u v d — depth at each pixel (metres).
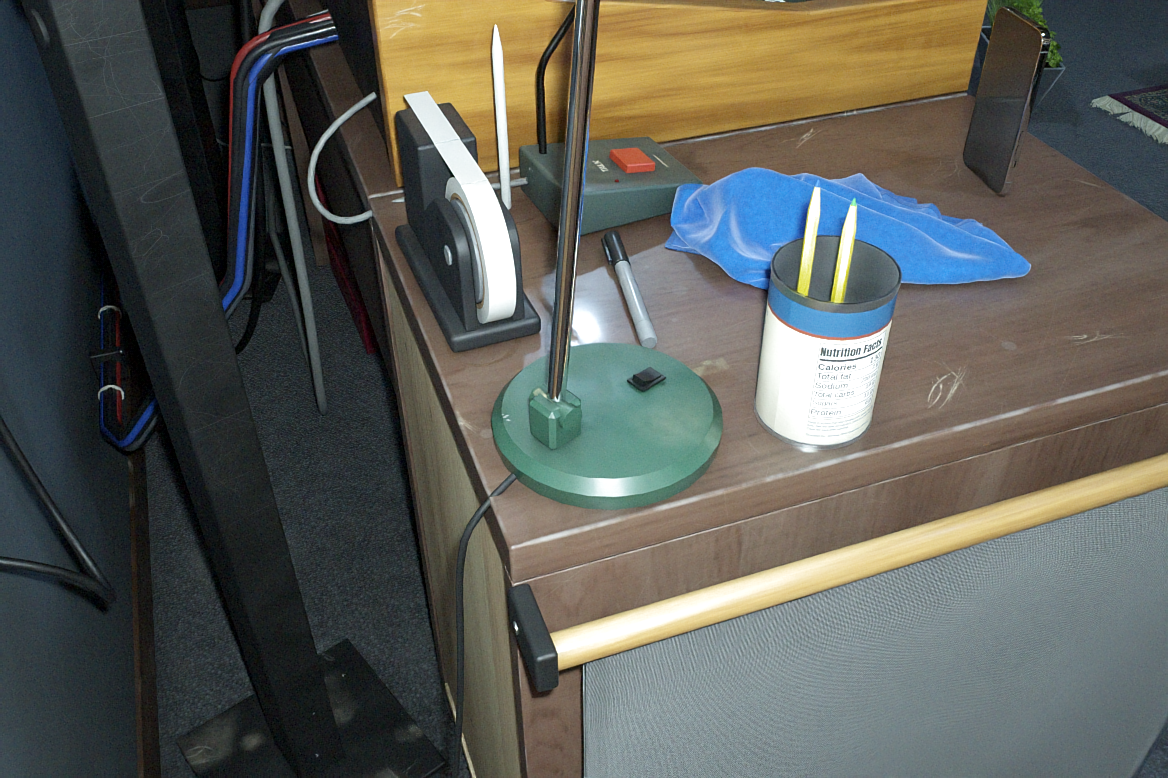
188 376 0.905
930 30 1.042
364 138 1.027
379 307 1.196
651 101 0.983
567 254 0.578
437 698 1.418
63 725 0.987
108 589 0.864
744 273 0.821
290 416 1.874
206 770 1.314
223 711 1.380
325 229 2.152
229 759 1.325
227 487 0.991
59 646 1.034
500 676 0.815
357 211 1.194
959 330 0.774
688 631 0.625
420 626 1.512
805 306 0.615
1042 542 0.718
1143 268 0.838
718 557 0.684
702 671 0.679
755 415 0.701
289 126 2.057
